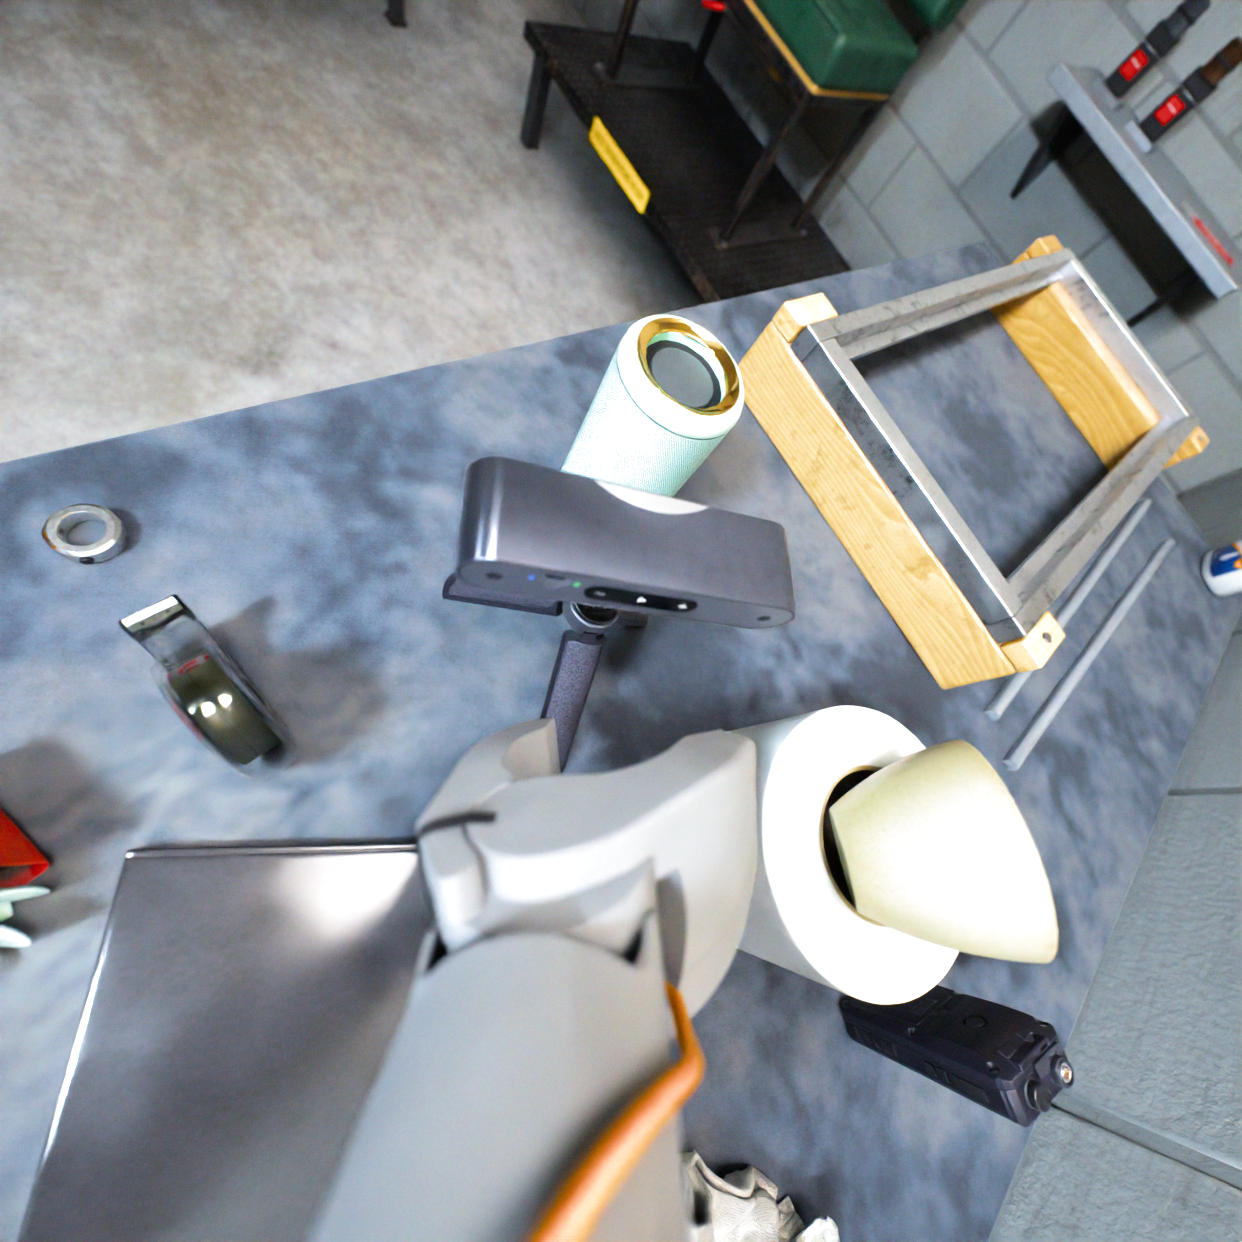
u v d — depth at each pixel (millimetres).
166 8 1450
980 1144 366
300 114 1510
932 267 780
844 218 1833
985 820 215
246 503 316
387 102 1655
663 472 309
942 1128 359
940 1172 348
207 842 260
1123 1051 402
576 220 1818
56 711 254
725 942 178
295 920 255
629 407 279
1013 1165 370
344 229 1442
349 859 271
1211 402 1381
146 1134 216
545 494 195
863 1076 349
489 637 347
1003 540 619
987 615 431
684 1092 95
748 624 242
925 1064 298
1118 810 541
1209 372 1361
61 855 239
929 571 452
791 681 432
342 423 355
